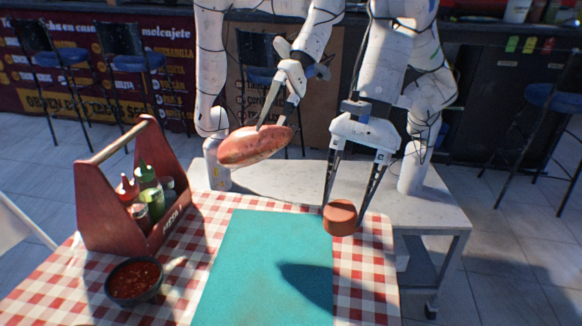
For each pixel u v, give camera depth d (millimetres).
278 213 901
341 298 680
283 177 1376
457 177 2396
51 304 658
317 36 766
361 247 803
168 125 2875
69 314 640
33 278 711
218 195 971
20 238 929
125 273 667
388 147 523
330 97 2430
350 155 2644
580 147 2819
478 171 2469
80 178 653
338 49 2238
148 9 2356
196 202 941
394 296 686
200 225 860
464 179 2375
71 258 760
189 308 656
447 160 2503
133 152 2635
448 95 730
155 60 2275
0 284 1558
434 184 1348
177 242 808
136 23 2036
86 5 2478
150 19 2418
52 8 2514
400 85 522
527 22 2075
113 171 2397
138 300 609
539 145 2321
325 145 2646
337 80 2349
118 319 633
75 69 2782
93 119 3024
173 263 752
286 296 679
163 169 894
